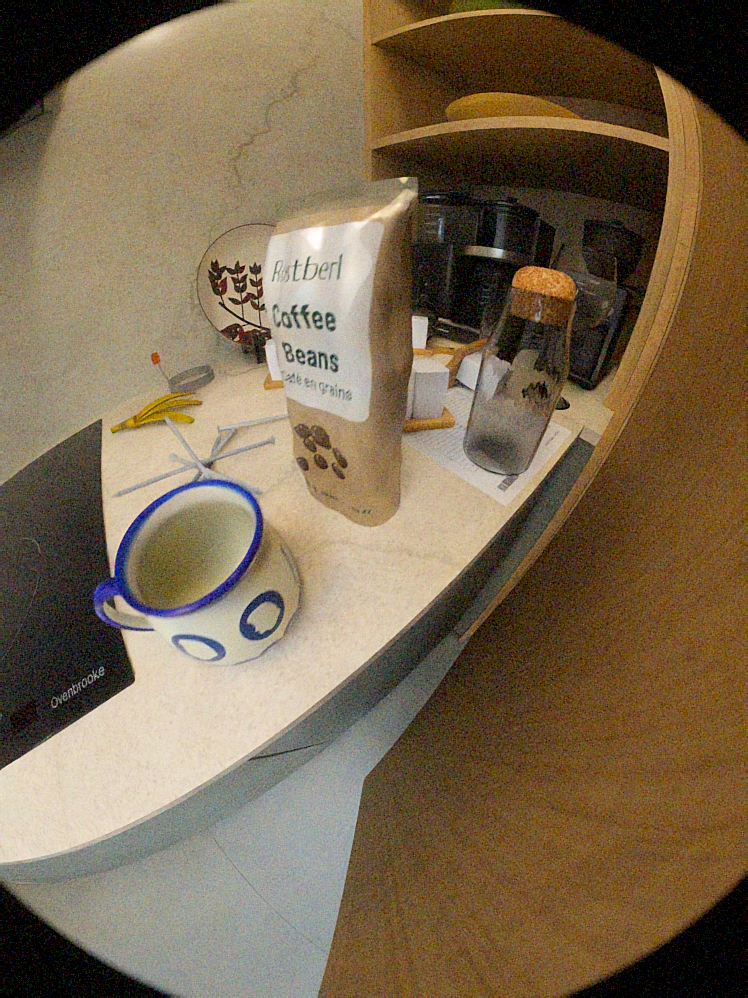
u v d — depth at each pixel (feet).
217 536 0.591
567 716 0.363
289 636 0.563
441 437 1.046
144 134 0.474
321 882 1.477
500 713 0.663
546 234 1.230
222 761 0.385
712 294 0.314
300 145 1.044
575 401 1.344
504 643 1.233
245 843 1.710
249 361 1.707
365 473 0.619
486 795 0.383
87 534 0.718
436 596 0.631
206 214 1.090
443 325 1.923
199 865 1.403
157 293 1.225
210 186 0.974
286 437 1.056
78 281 0.848
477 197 1.984
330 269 0.351
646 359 0.789
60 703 0.373
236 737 0.419
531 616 1.070
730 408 0.250
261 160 1.010
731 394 0.250
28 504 0.820
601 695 0.315
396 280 0.373
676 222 0.485
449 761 0.717
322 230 0.337
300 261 0.362
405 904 0.218
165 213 0.936
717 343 0.305
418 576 0.661
